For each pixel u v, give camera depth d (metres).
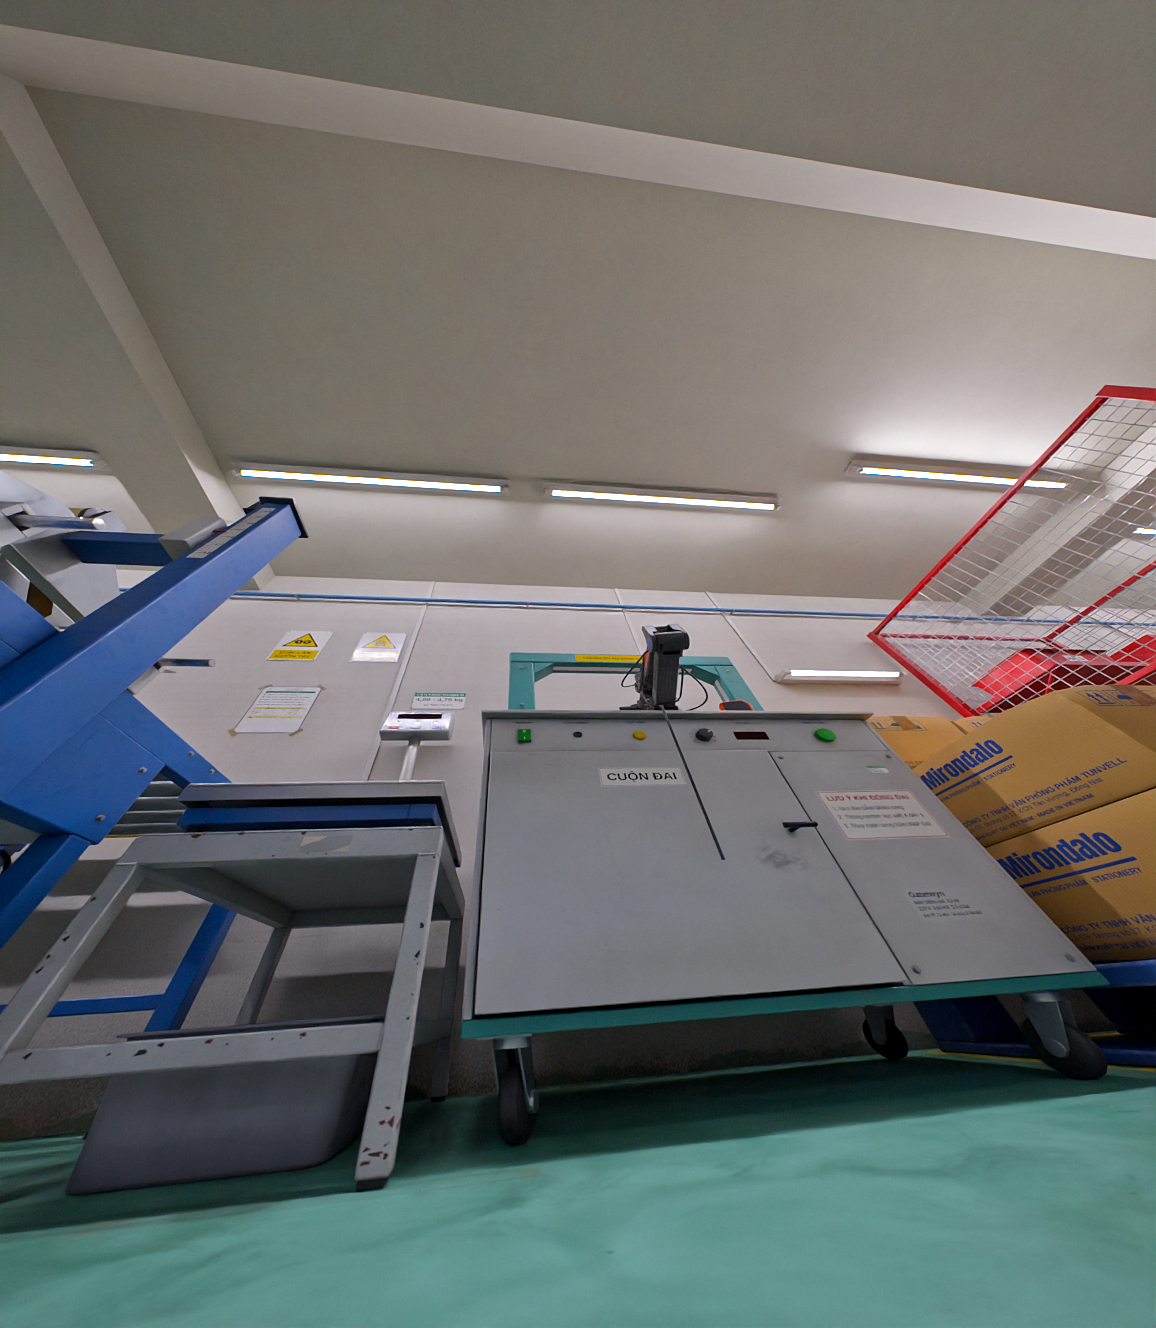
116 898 0.564
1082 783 0.741
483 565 2.577
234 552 0.902
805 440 2.114
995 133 1.150
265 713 1.649
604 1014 0.538
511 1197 0.351
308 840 0.645
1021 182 1.224
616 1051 0.937
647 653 1.151
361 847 0.643
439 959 1.047
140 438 1.762
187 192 1.376
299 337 1.680
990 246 1.596
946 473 2.262
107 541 0.891
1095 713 0.729
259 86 1.085
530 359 1.783
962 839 0.790
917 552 2.703
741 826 0.756
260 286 1.559
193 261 1.499
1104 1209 0.265
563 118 1.087
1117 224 1.372
